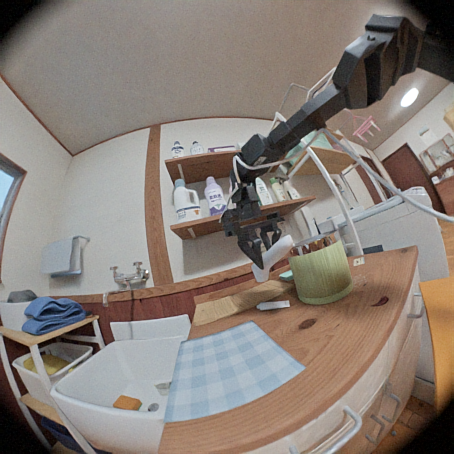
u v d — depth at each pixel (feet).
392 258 0.654
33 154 0.982
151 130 2.918
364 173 4.296
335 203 2.918
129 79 1.539
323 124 0.425
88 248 1.762
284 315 0.862
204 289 1.871
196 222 1.504
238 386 0.313
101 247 1.827
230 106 3.179
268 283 1.802
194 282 1.859
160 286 1.761
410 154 3.377
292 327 0.665
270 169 2.699
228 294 1.845
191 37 1.101
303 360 0.359
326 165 2.538
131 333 1.365
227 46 1.422
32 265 0.969
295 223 2.496
